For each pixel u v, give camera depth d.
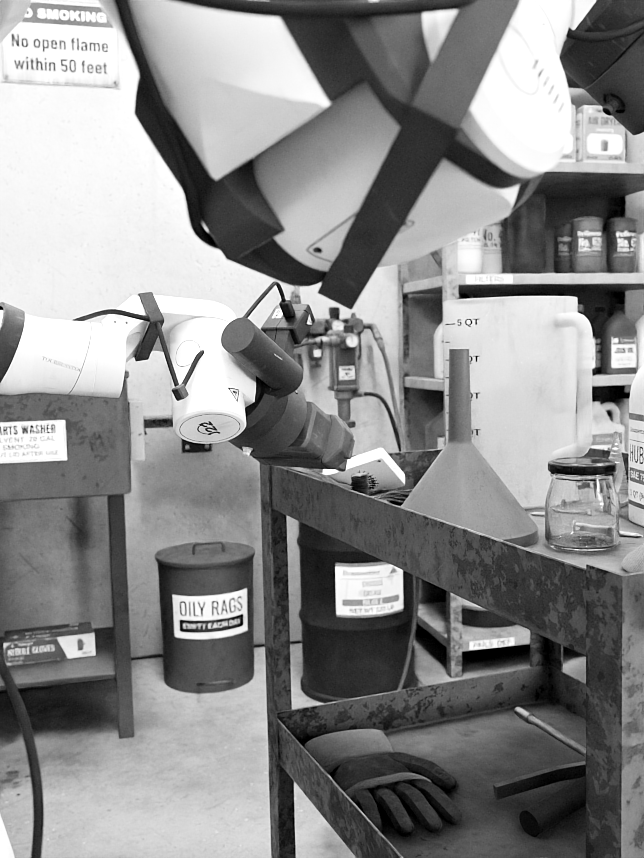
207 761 2.325
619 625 0.572
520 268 2.925
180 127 0.327
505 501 0.944
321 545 2.645
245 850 1.908
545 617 0.651
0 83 2.863
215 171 0.330
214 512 3.131
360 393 2.850
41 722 2.596
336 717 1.295
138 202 2.991
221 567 2.756
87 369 0.785
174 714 2.631
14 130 2.883
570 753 1.241
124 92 2.953
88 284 2.973
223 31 0.290
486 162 0.314
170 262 3.030
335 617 2.648
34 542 2.996
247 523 3.161
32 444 2.337
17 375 0.767
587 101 3.341
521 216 2.905
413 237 0.369
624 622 0.570
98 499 3.035
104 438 2.379
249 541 3.168
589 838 0.611
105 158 2.955
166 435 3.071
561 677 1.393
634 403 1.023
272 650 1.225
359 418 3.228
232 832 1.980
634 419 1.023
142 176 2.987
